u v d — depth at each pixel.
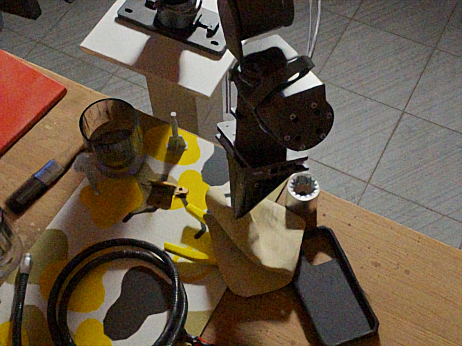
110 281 0.807
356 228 0.850
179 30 0.979
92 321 0.780
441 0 2.343
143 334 0.771
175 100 1.108
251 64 0.637
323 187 1.928
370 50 2.219
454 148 2.002
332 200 0.873
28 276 0.811
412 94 2.117
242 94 0.665
